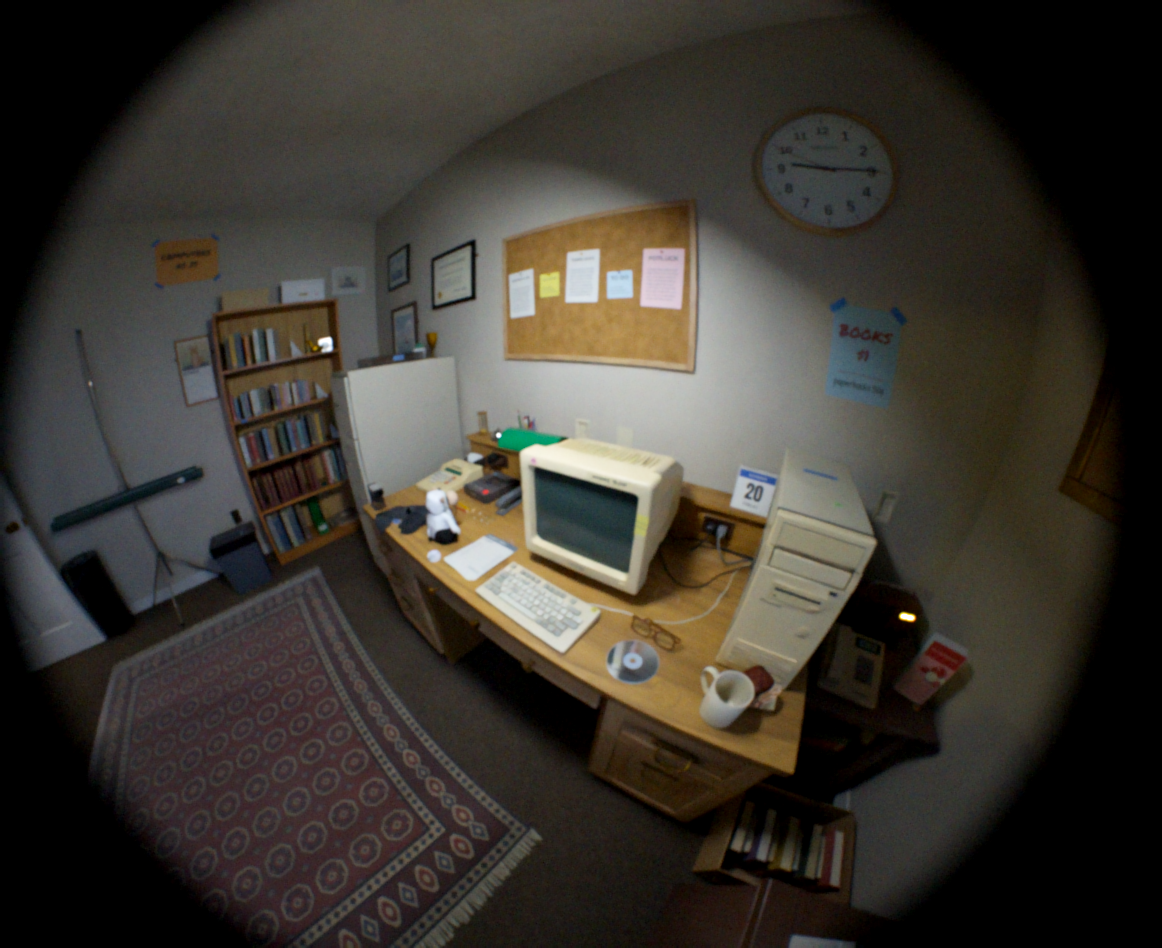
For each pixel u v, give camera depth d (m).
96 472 0.733
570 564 0.830
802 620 0.422
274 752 0.664
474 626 0.777
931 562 0.579
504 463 1.533
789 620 0.440
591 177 0.918
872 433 0.660
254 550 1.481
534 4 0.371
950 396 0.469
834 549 0.366
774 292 0.731
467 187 1.278
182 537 1.270
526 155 1.024
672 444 1.112
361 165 1.117
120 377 0.796
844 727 0.591
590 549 0.791
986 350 0.362
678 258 0.859
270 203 1.133
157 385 1.014
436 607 1.161
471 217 1.331
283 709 0.850
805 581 0.410
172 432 1.155
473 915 0.355
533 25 0.451
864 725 0.414
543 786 0.783
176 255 0.878
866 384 0.637
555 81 0.730
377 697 1.047
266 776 0.566
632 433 1.195
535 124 0.932
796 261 0.653
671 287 0.912
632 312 1.028
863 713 0.431
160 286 0.863
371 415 1.388
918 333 0.490
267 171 0.845
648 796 0.644
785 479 0.536
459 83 0.693
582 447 0.850
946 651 0.346
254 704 0.814
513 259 1.253
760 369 0.840
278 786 0.553
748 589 0.506
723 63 0.465
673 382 1.038
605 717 0.585
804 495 0.470
